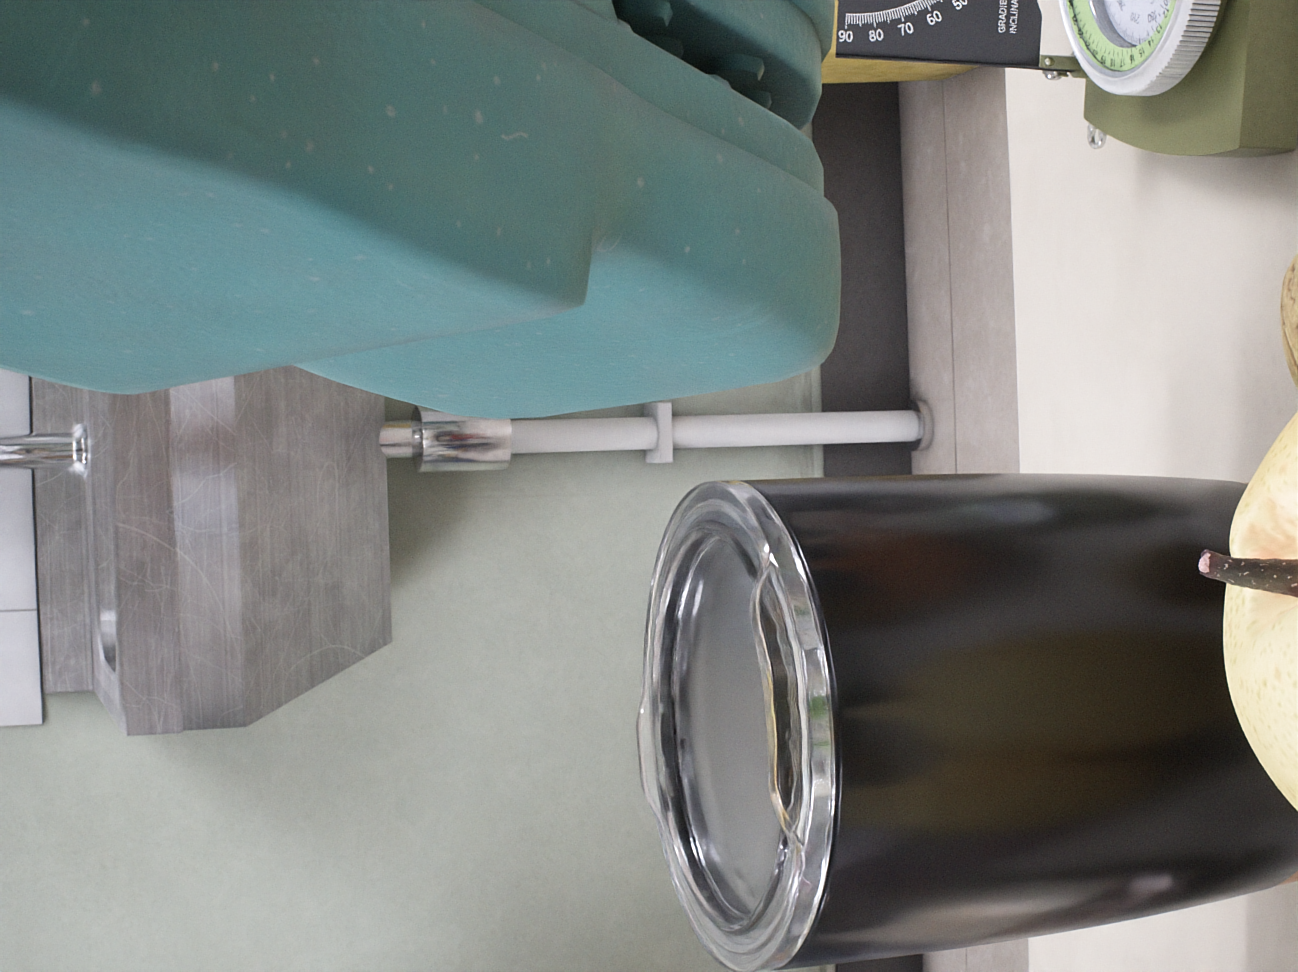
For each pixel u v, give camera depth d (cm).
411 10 8.3
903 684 32.5
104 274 8.7
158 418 172.9
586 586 223.4
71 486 206.4
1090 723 33.3
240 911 213.1
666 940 226.1
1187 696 33.9
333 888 215.8
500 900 220.9
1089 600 33.9
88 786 208.6
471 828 219.9
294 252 8.4
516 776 221.3
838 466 231.0
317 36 7.9
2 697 205.7
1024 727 33.0
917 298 230.8
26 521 206.3
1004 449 213.0
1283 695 26.3
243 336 9.5
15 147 7.1
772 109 11.6
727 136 10.3
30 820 207.0
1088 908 35.0
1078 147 47.4
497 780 220.7
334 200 7.9
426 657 218.5
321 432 186.4
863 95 231.7
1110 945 47.1
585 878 223.5
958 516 34.6
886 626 32.7
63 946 207.9
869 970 232.5
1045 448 49.5
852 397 231.4
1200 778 34.1
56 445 200.9
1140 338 45.3
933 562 33.6
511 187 8.7
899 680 32.5
